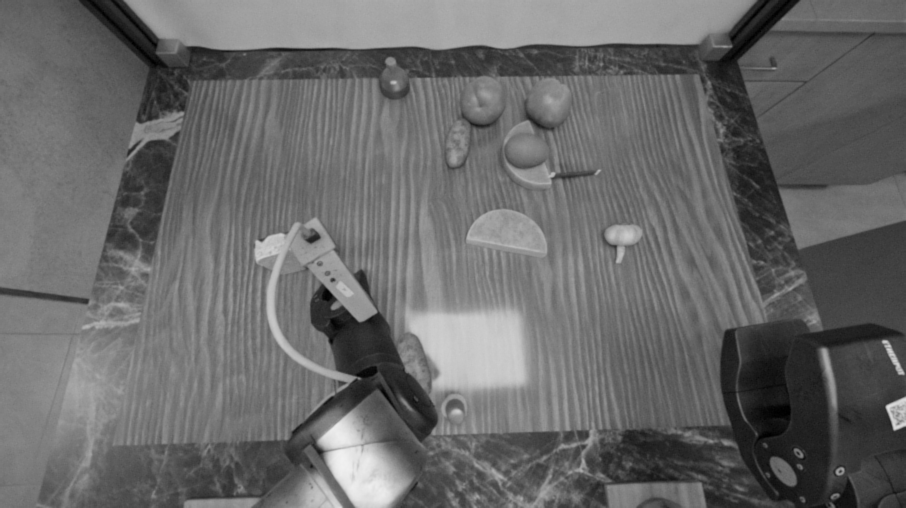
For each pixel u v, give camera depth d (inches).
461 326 21.90
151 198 24.17
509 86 27.03
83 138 32.24
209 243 23.20
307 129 25.73
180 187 24.30
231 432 20.07
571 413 20.58
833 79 35.89
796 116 41.68
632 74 27.65
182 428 20.09
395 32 26.82
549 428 20.34
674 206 24.38
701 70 27.84
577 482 19.69
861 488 8.26
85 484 19.35
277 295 22.30
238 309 22.02
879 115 41.40
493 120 24.55
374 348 12.79
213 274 22.62
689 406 20.77
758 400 10.66
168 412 20.32
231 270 22.71
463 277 22.78
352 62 27.62
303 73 27.26
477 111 23.85
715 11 25.76
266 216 23.79
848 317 40.71
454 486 19.56
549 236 23.65
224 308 22.02
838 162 51.96
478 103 23.60
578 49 28.27
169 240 23.22
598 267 23.08
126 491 19.29
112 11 22.61
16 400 52.08
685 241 23.67
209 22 25.46
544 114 23.72
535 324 22.00
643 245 23.55
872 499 8.24
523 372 21.19
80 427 20.14
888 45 31.81
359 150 25.30
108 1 22.32
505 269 22.97
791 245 23.81
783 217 24.38
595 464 19.95
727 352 11.10
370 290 22.46
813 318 22.44
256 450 19.93
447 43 27.63
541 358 21.43
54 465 19.59
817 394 8.47
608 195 24.55
